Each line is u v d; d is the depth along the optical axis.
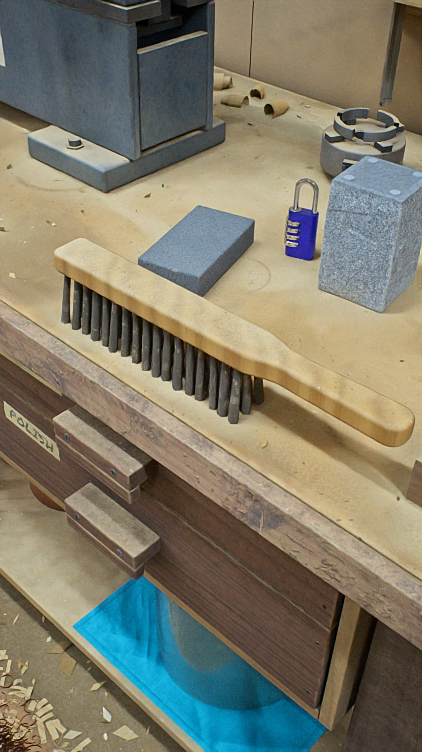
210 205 0.874
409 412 0.517
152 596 1.192
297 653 0.669
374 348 0.683
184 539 0.715
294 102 1.112
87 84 0.878
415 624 0.501
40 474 0.878
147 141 0.884
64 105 0.924
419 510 0.544
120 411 0.638
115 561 0.758
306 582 0.610
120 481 0.672
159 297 0.613
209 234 0.769
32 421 0.827
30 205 0.867
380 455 0.584
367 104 1.076
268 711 1.058
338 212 0.692
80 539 1.274
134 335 0.645
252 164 0.956
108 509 0.768
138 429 0.631
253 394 0.634
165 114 0.886
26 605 1.340
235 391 0.590
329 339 0.691
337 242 0.707
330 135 0.884
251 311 0.721
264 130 1.035
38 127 1.029
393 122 0.894
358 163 0.704
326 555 0.533
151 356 0.668
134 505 0.753
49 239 0.812
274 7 1.106
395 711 0.648
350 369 0.660
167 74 0.860
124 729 1.178
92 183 0.894
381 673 0.636
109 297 0.637
